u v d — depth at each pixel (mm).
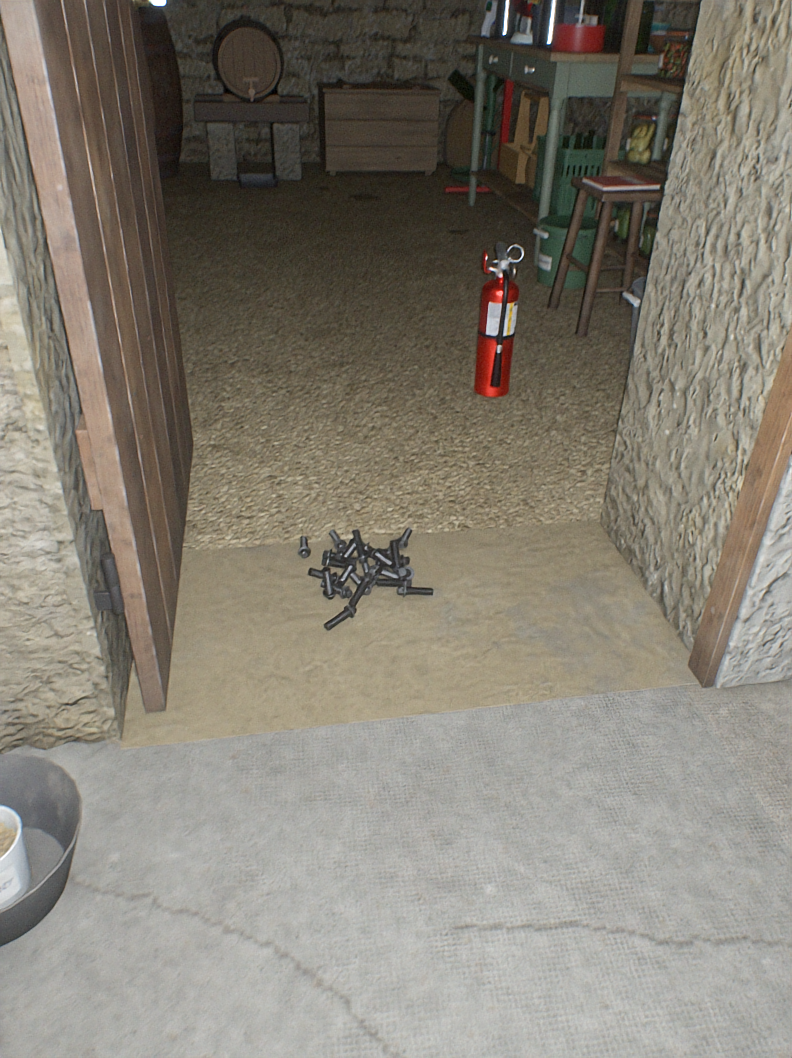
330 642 1457
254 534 1739
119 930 1005
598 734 1296
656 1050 909
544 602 1572
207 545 1699
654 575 1573
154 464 1343
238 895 1049
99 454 1029
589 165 3413
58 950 983
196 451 2039
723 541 1326
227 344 2650
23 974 958
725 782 1224
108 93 1140
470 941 1007
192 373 2445
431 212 4317
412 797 1184
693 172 1331
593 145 3730
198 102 4616
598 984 968
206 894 1049
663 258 1448
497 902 1051
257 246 3653
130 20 1414
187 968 969
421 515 1821
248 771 1214
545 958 992
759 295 1184
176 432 1683
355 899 1049
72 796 1054
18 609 1090
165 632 1340
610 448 2119
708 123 1279
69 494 1039
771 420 1147
